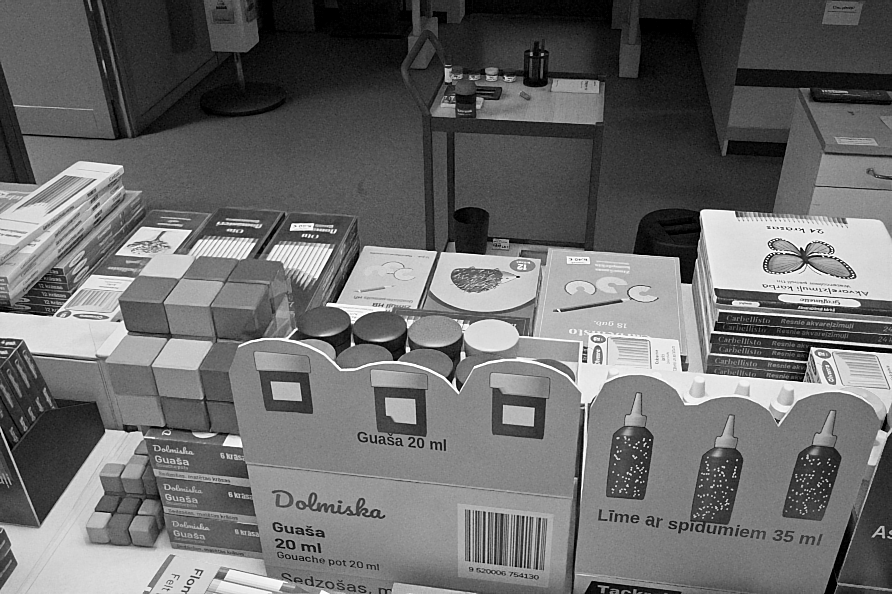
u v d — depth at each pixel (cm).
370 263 105.3
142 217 110.7
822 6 385.6
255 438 60.4
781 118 414.8
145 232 105.7
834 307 82.2
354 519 63.2
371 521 63.1
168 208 391.5
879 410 64.6
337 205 391.9
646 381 52.6
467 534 62.2
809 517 56.3
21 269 88.5
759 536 57.8
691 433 54.1
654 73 531.7
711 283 86.4
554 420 55.3
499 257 106.1
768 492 55.7
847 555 57.5
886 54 392.0
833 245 91.7
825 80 401.7
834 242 92.2
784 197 289.1
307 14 603.5
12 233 91.6
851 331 83.1
